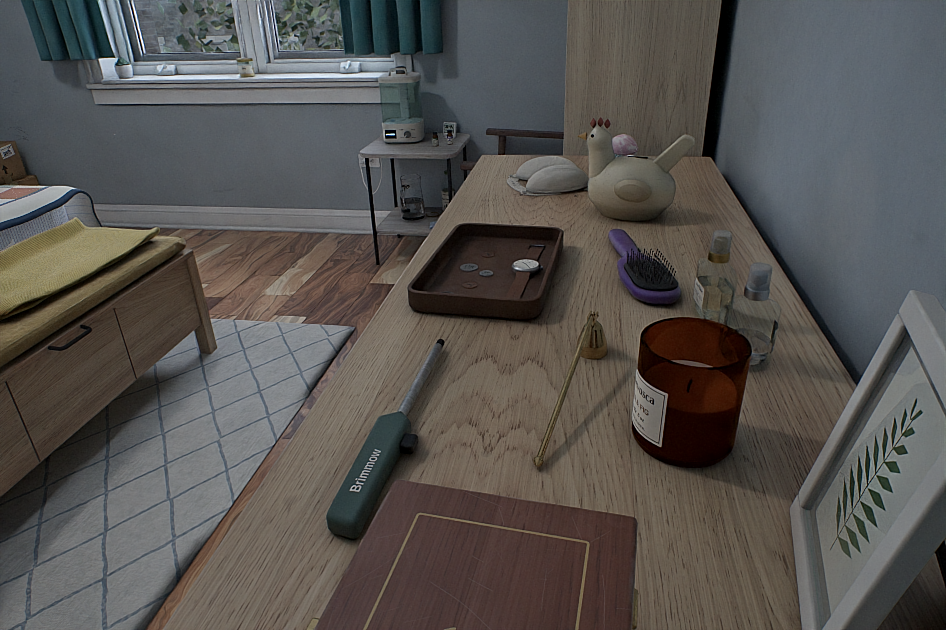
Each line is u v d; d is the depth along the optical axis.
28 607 1.434
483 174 1.311
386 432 0.529
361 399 0.604
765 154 1.071
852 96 0.724
